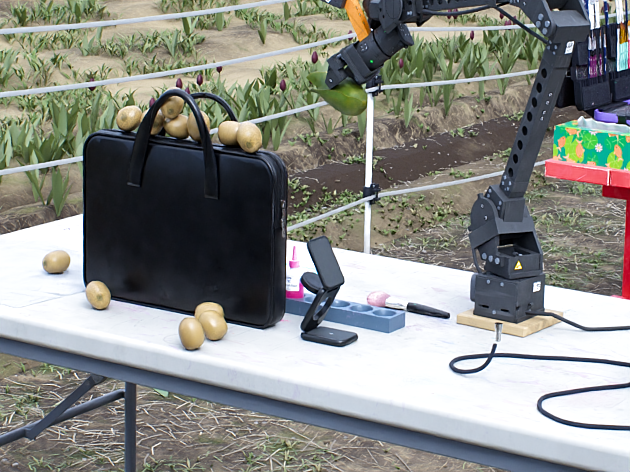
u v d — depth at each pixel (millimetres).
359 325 3238
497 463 2817
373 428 2921
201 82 9152
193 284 3251
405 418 2861
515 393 2911
